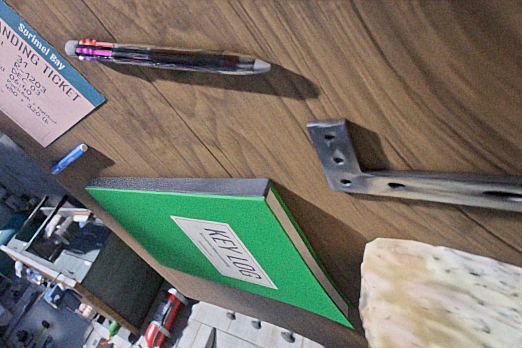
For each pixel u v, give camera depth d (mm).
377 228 217
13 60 315
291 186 232
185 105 230
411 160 170
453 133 154
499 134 150
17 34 278
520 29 127
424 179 170
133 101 260
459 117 148
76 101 307
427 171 171
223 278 396
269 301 422
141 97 250
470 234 192
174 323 2219
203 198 276
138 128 285
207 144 249
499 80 137
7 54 313
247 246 298
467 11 125
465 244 198
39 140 440
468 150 157
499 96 140
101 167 396
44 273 2744
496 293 194
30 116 395
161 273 614
